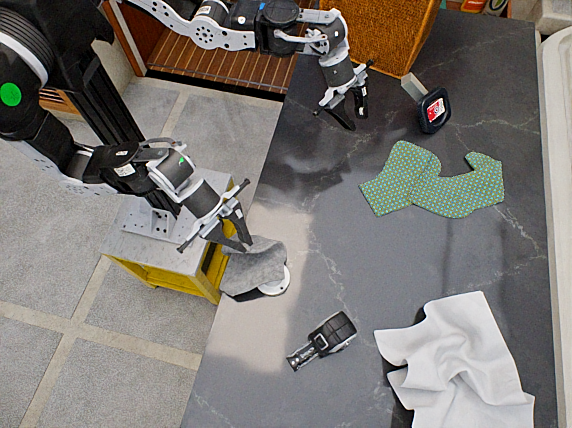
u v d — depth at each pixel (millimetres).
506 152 875
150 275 1438
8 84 487
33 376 1426
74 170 671
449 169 856
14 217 1717
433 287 739
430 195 825
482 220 800
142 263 1148
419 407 593
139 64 2018
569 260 843
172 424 1352
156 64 2120
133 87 2052
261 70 2098
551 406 647
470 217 804
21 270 1608
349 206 818
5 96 486
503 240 780
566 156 962
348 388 663
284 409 649
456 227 794
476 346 655
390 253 770
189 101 2005
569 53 1115
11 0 488
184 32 679
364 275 751
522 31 1049
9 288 1574
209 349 693
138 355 1455
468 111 928
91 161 649
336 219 805
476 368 664
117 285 1575
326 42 640
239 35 656
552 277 847
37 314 1528
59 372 1433
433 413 589
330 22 629
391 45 906
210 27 654
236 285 712
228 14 676
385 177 845
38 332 1496
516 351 686
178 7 662
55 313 1527
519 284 740
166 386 1406
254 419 643
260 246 732
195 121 1947
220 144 1882
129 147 621
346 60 679
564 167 949
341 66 679
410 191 826
